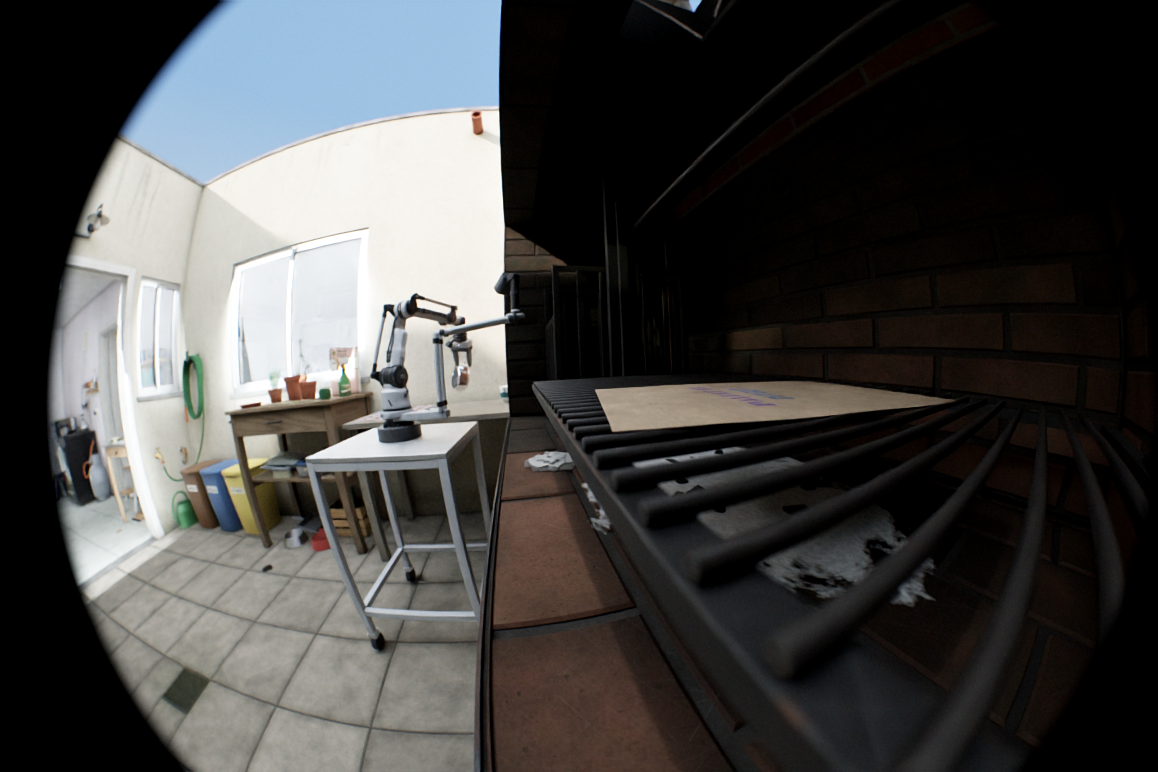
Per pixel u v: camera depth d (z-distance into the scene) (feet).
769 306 2.355
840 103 1.253
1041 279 0.426
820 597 0.625
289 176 4.155
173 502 2.834
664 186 3.782
